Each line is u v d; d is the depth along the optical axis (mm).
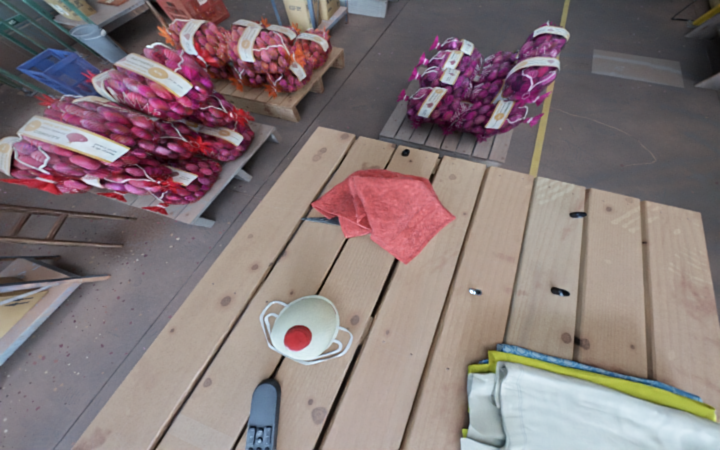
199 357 259
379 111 1394
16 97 1489
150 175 712
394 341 264
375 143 394
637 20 1801
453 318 274
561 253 307
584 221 332
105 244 966
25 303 795
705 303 278
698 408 208
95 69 1400
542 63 743
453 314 276
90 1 1628
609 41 1683
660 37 1697
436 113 930
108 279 973
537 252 308
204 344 264
